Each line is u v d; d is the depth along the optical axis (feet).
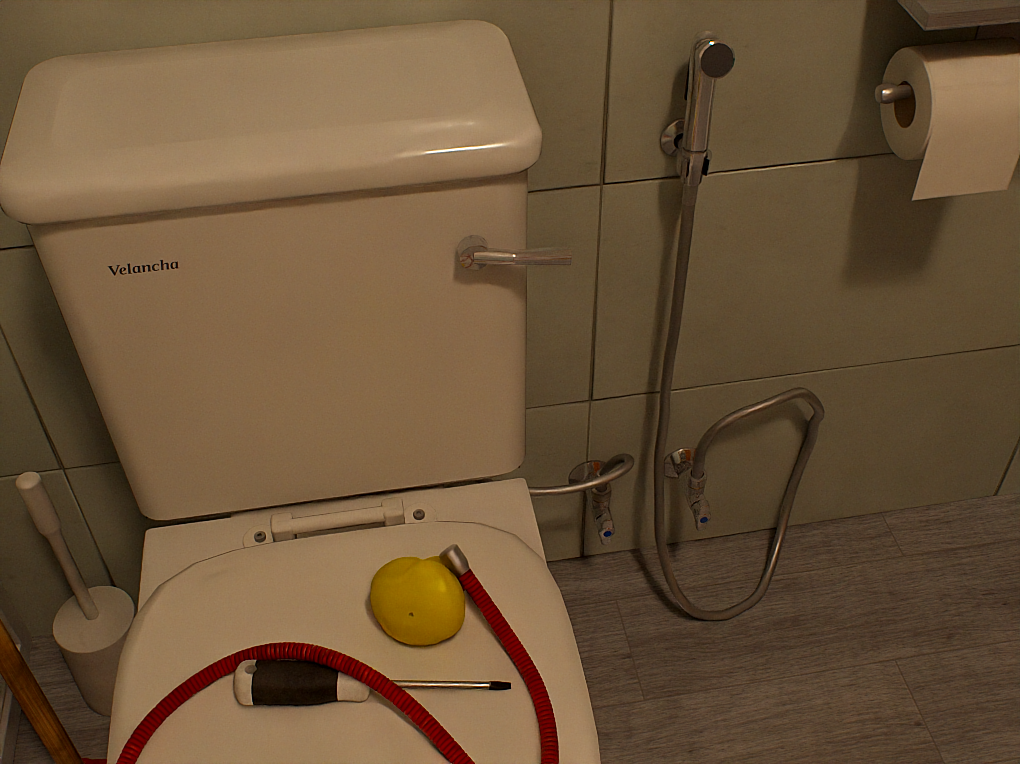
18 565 4.409
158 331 2.916
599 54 3.294
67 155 2.623
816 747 4.347
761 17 3.299
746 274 3.997
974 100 3.186
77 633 4.208
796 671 4.587
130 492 4.232
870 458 4.871
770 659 4.629
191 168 2.593
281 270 2.846
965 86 3.179
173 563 3.390
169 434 3.180
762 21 3.309
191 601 3.104
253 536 3.446
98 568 4.503
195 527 3.489
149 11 2.979
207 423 3.175
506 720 2.834
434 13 3.118
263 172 2.615
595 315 4.023
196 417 3.152
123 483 4.192
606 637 4.713
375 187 2.689
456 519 3.500
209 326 2.933
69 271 2.742
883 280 4.133
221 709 2.862
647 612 4.800
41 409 3.872
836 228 3.919
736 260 3.943
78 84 2.857
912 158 3.328
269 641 3.000
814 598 4.842
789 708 4.468
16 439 3.954
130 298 2.827
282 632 3.020
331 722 2.830
